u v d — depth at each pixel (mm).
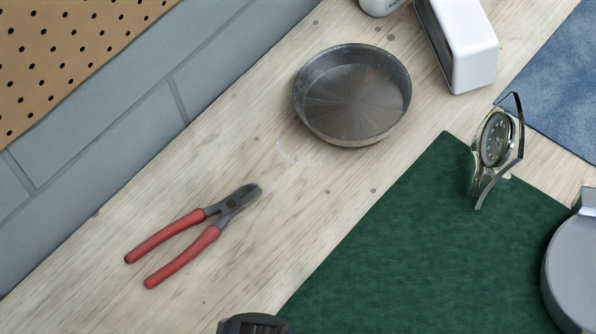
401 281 1008
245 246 1038
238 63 1154
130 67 979
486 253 1026
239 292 1007
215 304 1000
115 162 1049
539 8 1228
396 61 1130
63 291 1009
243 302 1001
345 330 977
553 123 1122
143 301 1002
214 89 1140
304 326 980
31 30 800
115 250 1036
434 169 1087
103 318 992
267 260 1028
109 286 1012
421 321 983
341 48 1144
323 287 1005
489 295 999
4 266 982
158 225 1053
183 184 1082
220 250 1035
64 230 1037
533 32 1205
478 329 978
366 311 989
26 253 1002
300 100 1119
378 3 1188
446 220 1049
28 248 1000
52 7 806
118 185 1078
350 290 1003
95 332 983
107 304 1000
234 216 1059
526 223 1047
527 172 1089
